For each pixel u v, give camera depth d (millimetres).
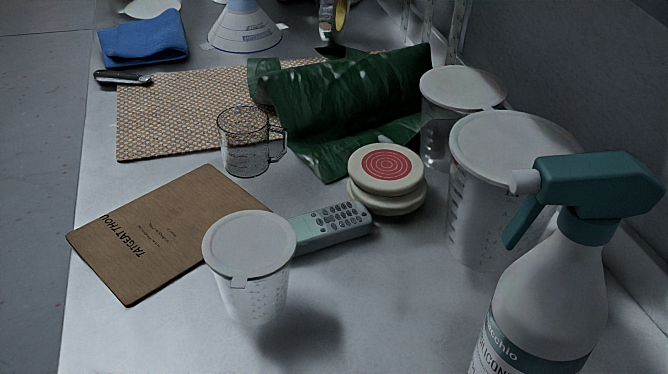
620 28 603
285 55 1039
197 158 793
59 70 2771
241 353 553
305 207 719
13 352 1564
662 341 576
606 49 628
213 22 1141
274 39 1069
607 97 638
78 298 601
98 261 636
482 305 605
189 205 711
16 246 1868
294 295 609
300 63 1008
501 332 442
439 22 1015
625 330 585
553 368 430
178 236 668
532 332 414
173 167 776
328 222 665
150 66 994
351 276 632
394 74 838
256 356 551
